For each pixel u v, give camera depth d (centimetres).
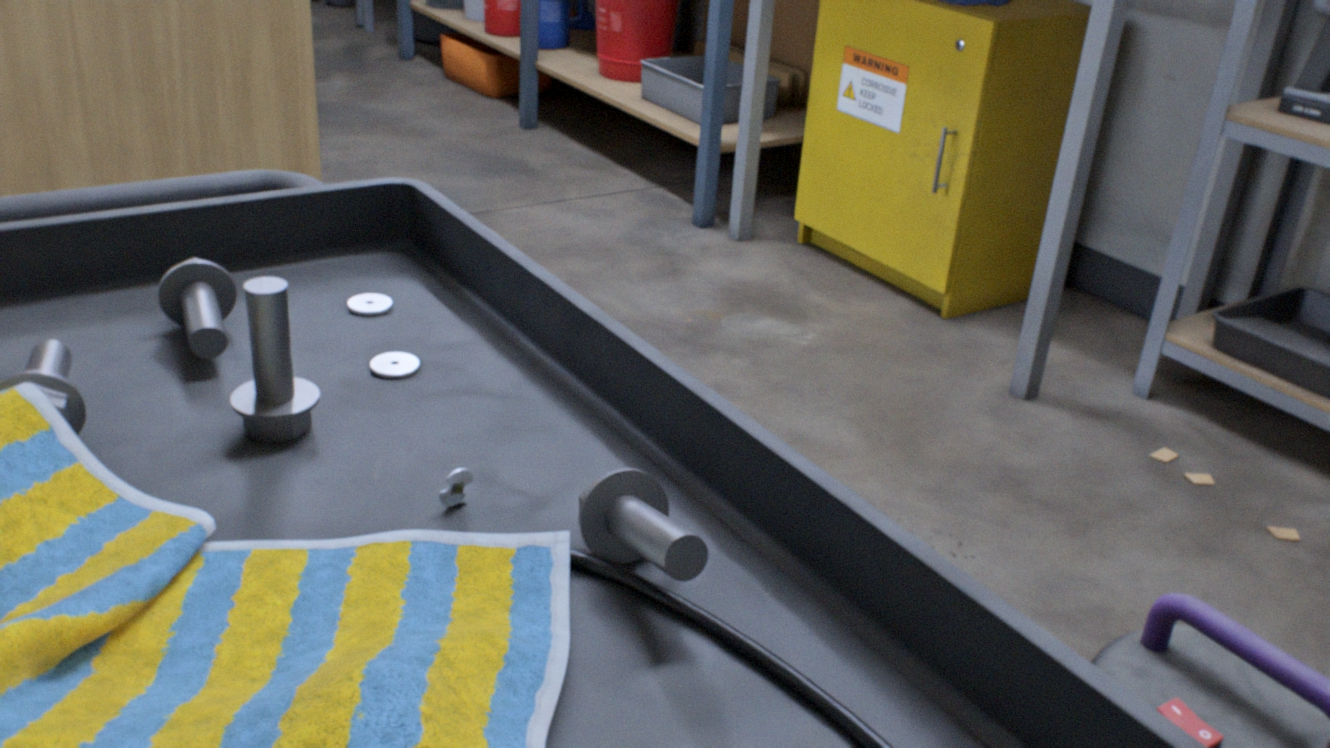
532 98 362.6
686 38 384.5
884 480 199.2
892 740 37.8
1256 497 202.6
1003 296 267.8
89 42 201.6
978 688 38.6
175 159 216.9
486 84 393.6
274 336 49.3
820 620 42.8
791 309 259.1
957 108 243.0
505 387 56.7
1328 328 230.5
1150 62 255.1
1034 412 224.3
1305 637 169.7
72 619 37.1
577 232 291.4
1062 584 176.7
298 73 223.2
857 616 42.8
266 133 224.2
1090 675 35.0
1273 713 84.1
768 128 310.7
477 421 53.7
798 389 226.1
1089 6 253.1
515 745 34.4
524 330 61.0
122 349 57.5
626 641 41.1
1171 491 202.4
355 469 49.5
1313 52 204.5
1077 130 206.5
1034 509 194.4
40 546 41.6
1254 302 225.4
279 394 50.5
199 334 54.8
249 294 48.5
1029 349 224.6
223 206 64.7
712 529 47.4
